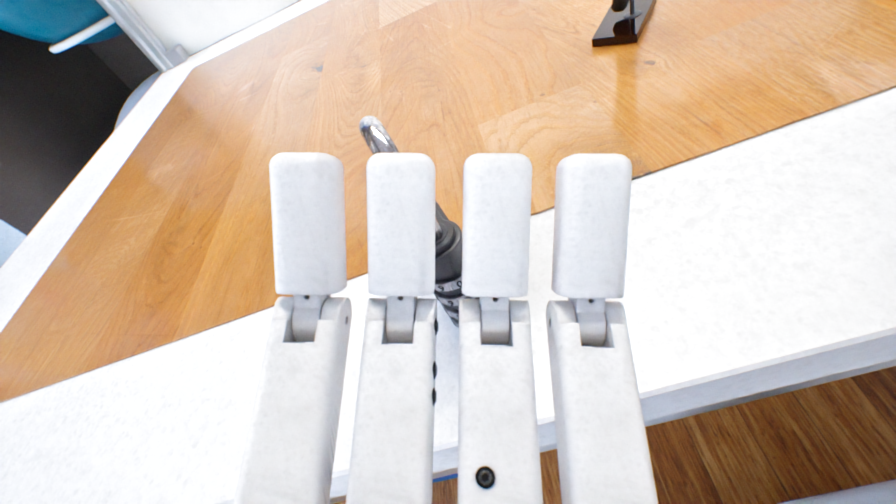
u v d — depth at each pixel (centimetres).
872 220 16.4
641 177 22.0
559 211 8.7
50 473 24.0
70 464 23.9
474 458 7.5
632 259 19.2
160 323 29.2
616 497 7.2
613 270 8.4
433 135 31.8
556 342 8.6
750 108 22.1
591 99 27.5
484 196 8.3
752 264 17.0
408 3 54.5
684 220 19.5
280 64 58.0
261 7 80.7
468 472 7.4
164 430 22.9
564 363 8.3
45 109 121.9
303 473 7.4
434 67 39.4
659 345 16.3
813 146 19.5
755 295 16.2
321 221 8.5
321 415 7.9
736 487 72.5
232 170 41.2
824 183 18.1
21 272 44.8
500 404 7.9
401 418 7.8
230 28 83.0
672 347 16.1
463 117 31.9
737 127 21.6
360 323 22.7
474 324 8.6
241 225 33.7
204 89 64.2
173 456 21.6
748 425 77.4
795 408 76.5
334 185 8.6
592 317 8.7
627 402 7.8
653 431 82.3
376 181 8.3
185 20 81.1
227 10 80.6
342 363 9.0
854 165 18.1
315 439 7.7
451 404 17.9
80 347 31.0
